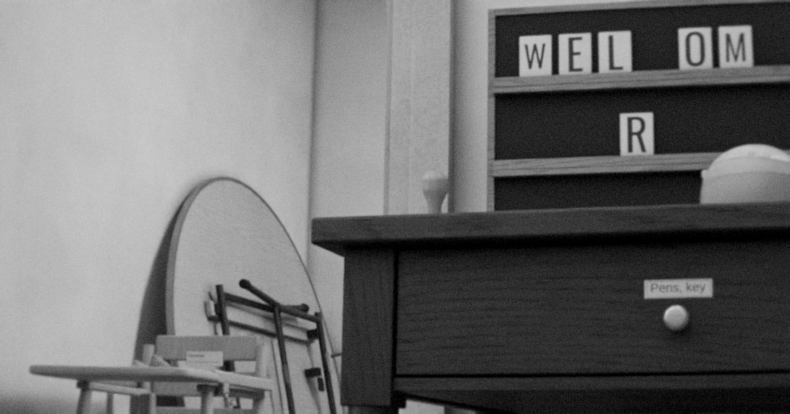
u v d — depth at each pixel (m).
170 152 4.261
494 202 1.791
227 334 4.200
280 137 5.122
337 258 5.308
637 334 1.218
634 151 1.748
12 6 3.421
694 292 1.209
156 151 4.171
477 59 1.965
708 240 1.230
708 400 1.404
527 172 1.773
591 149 1.770
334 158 5.385
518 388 1.244
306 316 4.802
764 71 1.712
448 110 1.932
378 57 5.405
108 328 3.849
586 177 1.765
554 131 1.787
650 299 1.220
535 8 1.821
